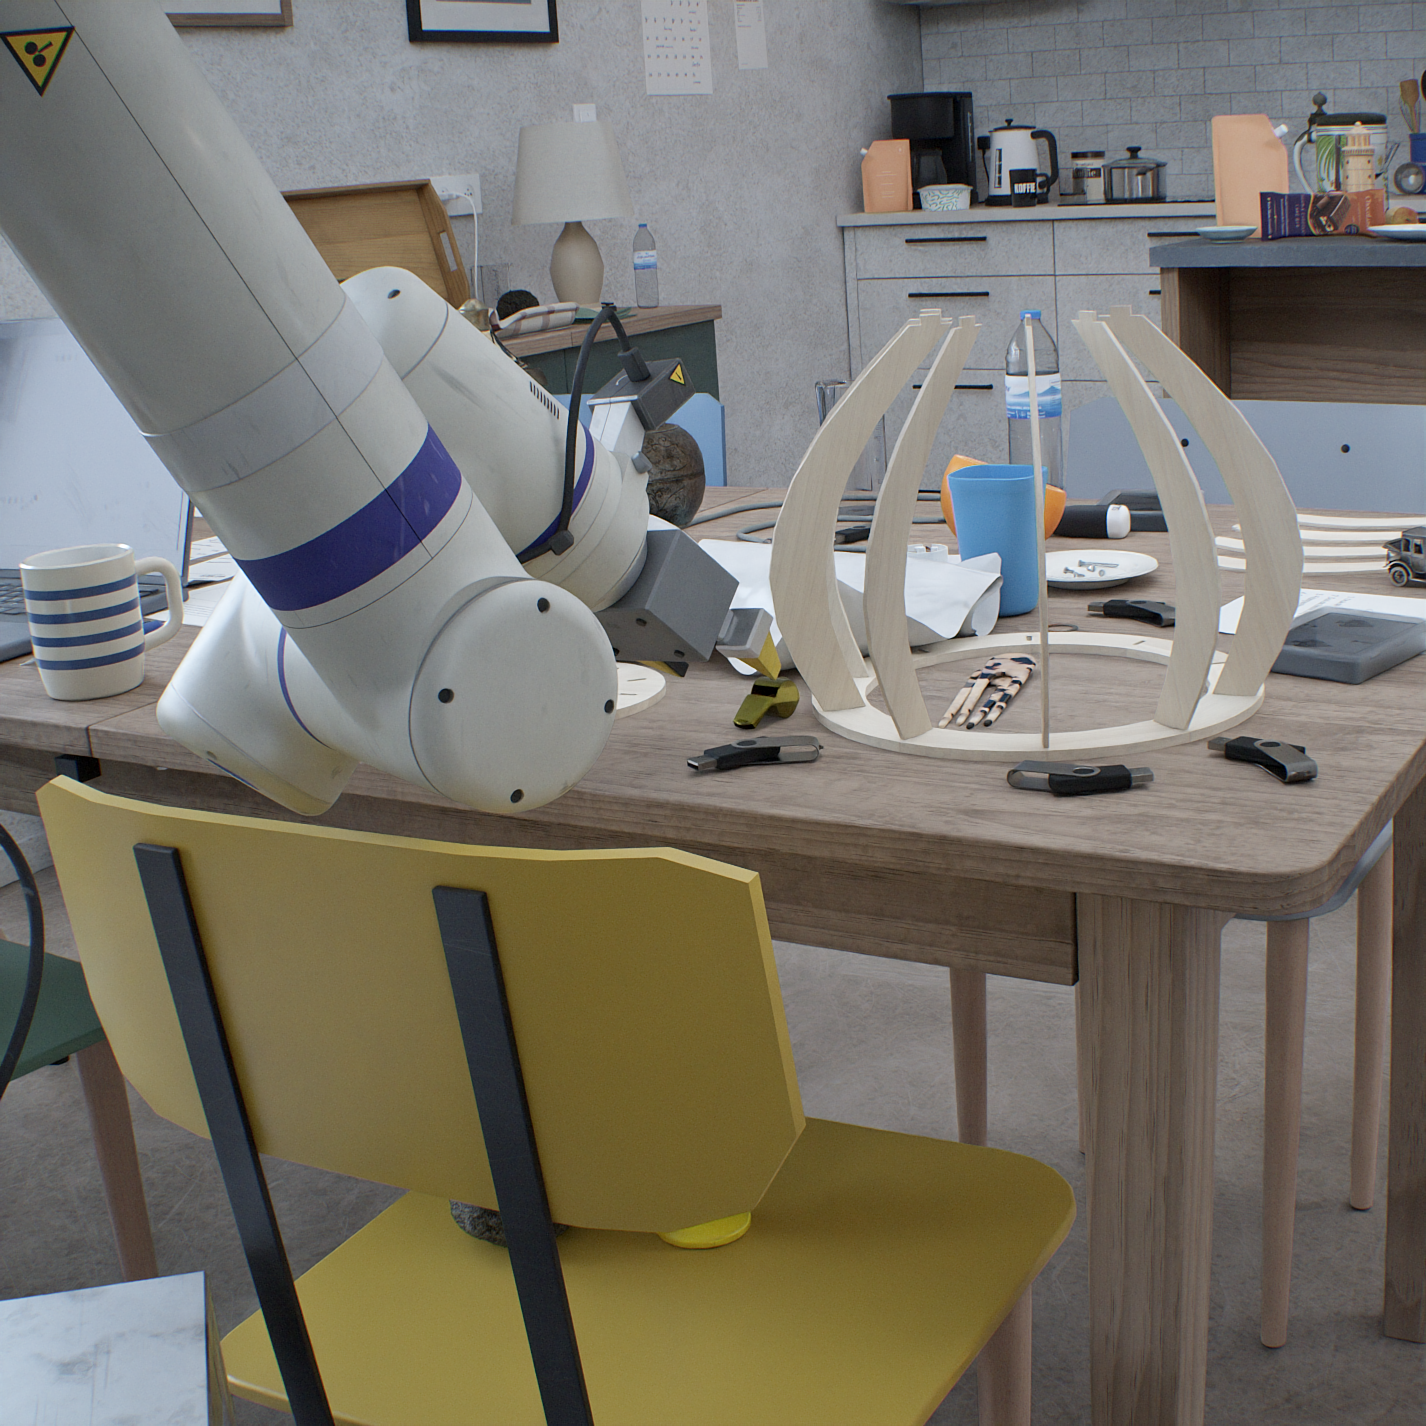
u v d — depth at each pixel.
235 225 0.727
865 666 1.255
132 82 0.692
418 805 1.254
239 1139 0.948
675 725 1.202
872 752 1.122
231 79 3.583
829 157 5.514
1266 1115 1.741
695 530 1.824
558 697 0.841
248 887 0.880
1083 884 0.950
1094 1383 1.111
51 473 1.743
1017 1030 2.518
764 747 1.109
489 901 0.815
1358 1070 1.983
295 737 0.934
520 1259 0.887
